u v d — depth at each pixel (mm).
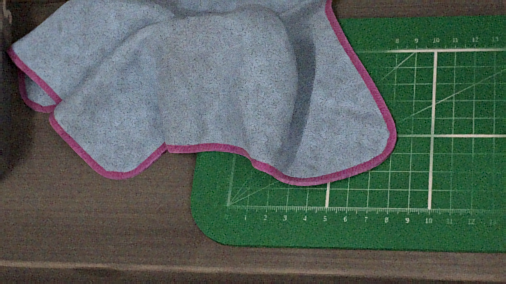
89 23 588
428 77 559
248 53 544
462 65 558
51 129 594
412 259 519
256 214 542
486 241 512
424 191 530
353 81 564
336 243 526
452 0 581
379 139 545
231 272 536
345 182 541
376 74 566
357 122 552
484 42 562
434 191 529
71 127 575
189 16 588
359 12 590
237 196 549
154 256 546
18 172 585
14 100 608
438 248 515
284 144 539
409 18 577
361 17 588
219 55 555
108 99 577
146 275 552
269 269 531
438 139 541
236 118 550
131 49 566
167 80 559
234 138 558
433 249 515
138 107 583
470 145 536
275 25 553
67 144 588
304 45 580
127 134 580
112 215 562
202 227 545
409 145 543
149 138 577
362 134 549
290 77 548
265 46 545
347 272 523
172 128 559
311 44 580
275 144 533
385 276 519
